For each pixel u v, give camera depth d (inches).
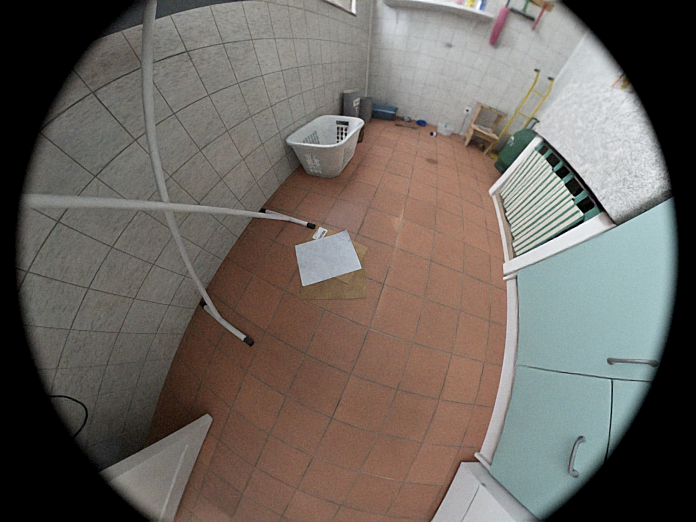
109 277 8.13
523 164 22.58
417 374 18.62
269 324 22.04
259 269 26.16
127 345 9.99
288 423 15.34
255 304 23.37
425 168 39.78
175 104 9.09
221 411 14.97
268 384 17.90
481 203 34.23
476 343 19.88
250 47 11.71
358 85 47.33
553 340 10.46
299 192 34.62
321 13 15.11
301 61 20.75
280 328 21.84
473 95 38.96
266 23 10.43
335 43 24.28
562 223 13.32
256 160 25.73
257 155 25.37
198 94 10.69
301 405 16.76
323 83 30.51
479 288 24.14
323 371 19.19
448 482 9.43
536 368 11.31
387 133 50.19
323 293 24.18
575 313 8.80
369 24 28.77
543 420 6.56
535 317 14.49
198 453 10.31
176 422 12.31
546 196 17.15
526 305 16.86
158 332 14.99
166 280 15.94
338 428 15.28
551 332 11.17
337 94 38.75
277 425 15.05
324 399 17.31
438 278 25.28
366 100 45.94
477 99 39.44
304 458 12.78
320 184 35.74
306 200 33.37
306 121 33.37
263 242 28.66
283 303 23.60
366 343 21.02
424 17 21.83
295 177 37.33
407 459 12.43
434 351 19.99
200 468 9.12
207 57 8.53
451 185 36.80
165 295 16.02
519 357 14.36
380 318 22.63
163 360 15.59
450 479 9.66
